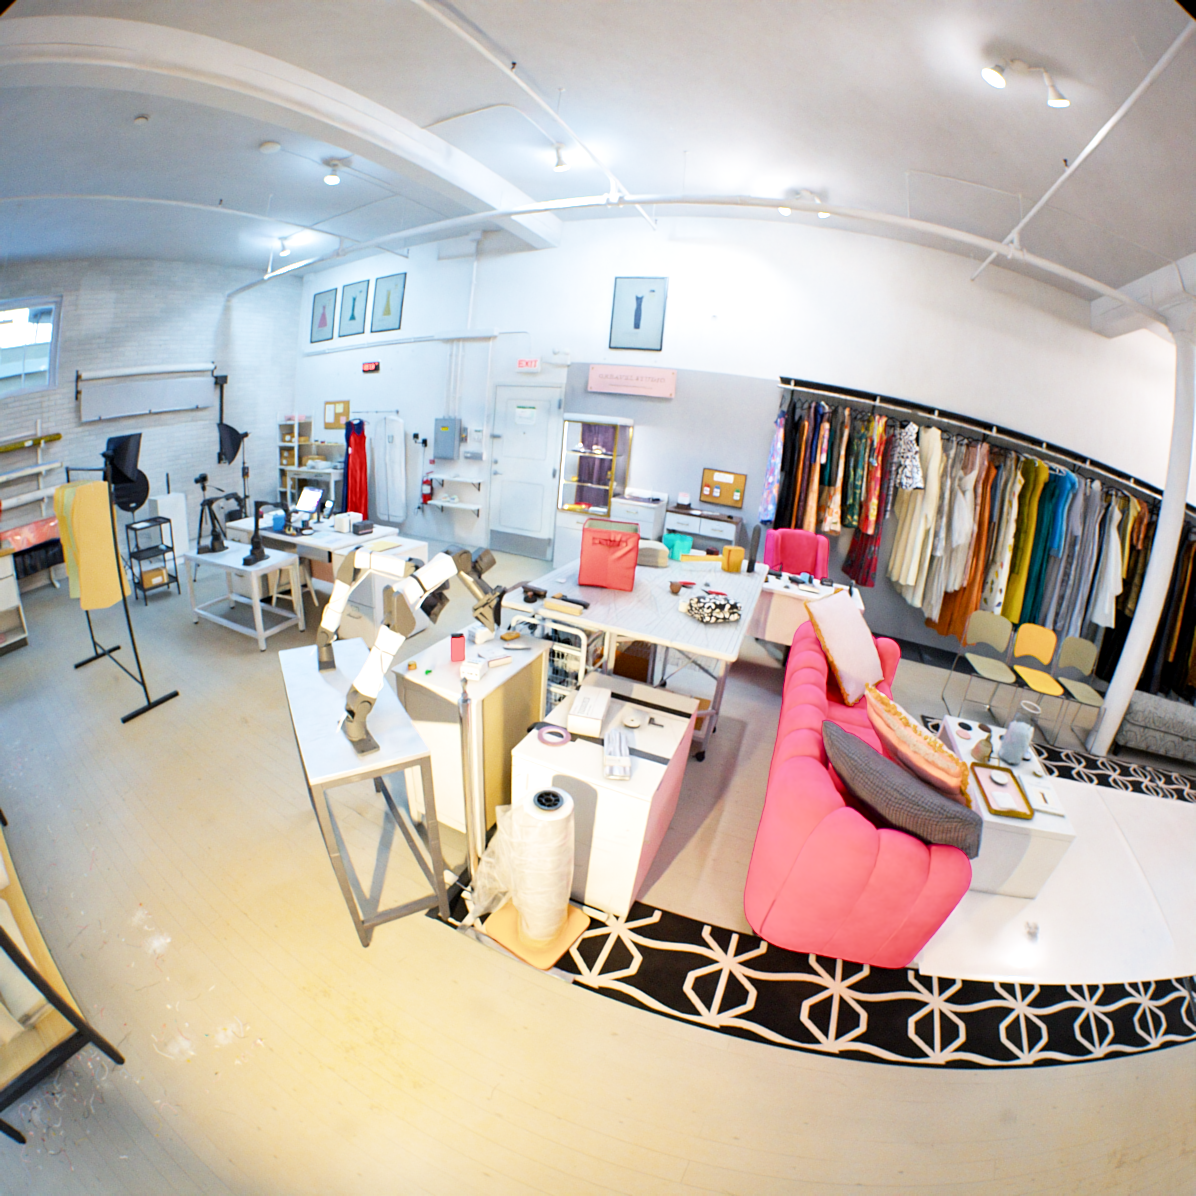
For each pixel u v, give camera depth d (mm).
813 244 4102
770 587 3511
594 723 1834
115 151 1530
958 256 3513
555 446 5903
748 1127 982
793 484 4543
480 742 1829
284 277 6249
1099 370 3182
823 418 4529
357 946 1491
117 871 1389
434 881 1703
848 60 1456
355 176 3401
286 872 1720
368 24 1330
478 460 6358
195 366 5347
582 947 1644
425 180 3208
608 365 5366
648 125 2713
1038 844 1627
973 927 1617
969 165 2008
